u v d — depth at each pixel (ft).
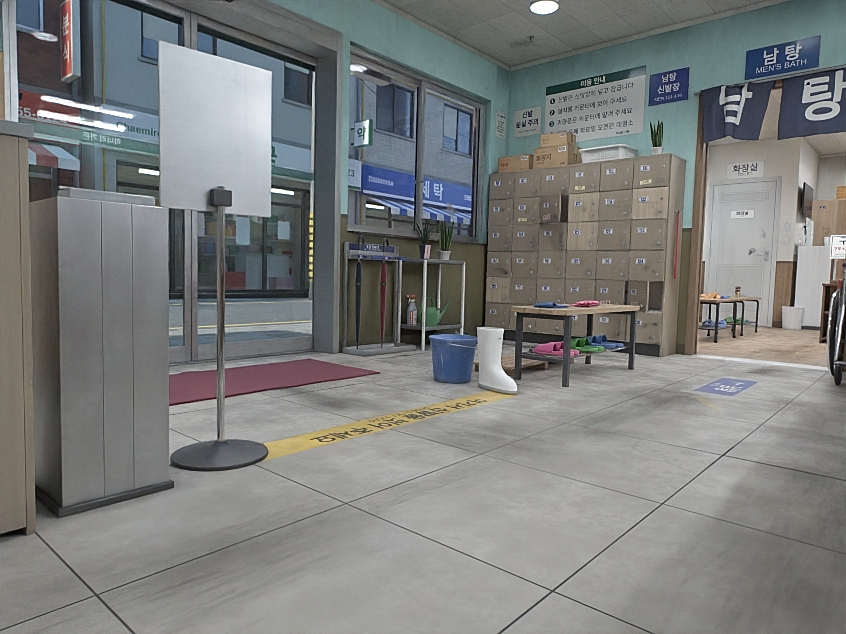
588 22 15.502
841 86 13.043
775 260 26.095
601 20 15.363
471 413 8.294
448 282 17.236
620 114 16.514
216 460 5.767
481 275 18.470
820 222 27.787
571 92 17.489
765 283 26.393
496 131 18.578
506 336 18.111
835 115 13.154
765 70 14.096
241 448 6.097
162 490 5.101
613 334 15.679
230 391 9.241
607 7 14.622
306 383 10.054
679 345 15.656
